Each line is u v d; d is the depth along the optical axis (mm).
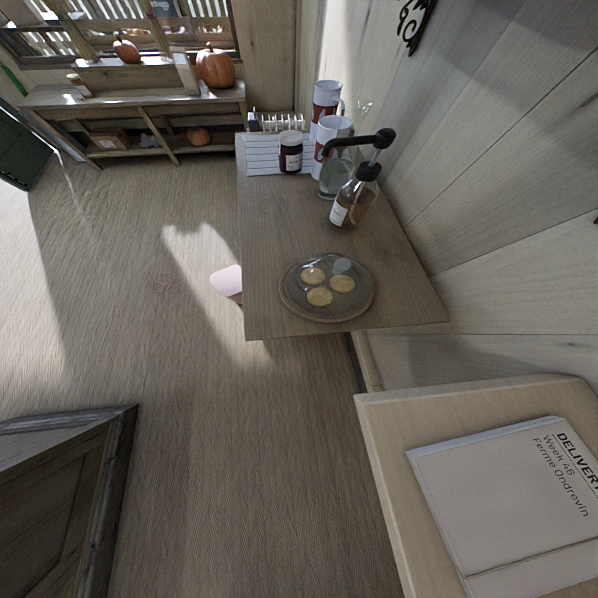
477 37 292
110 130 1649
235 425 962
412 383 590
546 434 199
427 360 508
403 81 447
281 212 470
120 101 1334
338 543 789
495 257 312
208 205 1634
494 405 220
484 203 316
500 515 173
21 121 1692
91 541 718
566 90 216
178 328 1174
